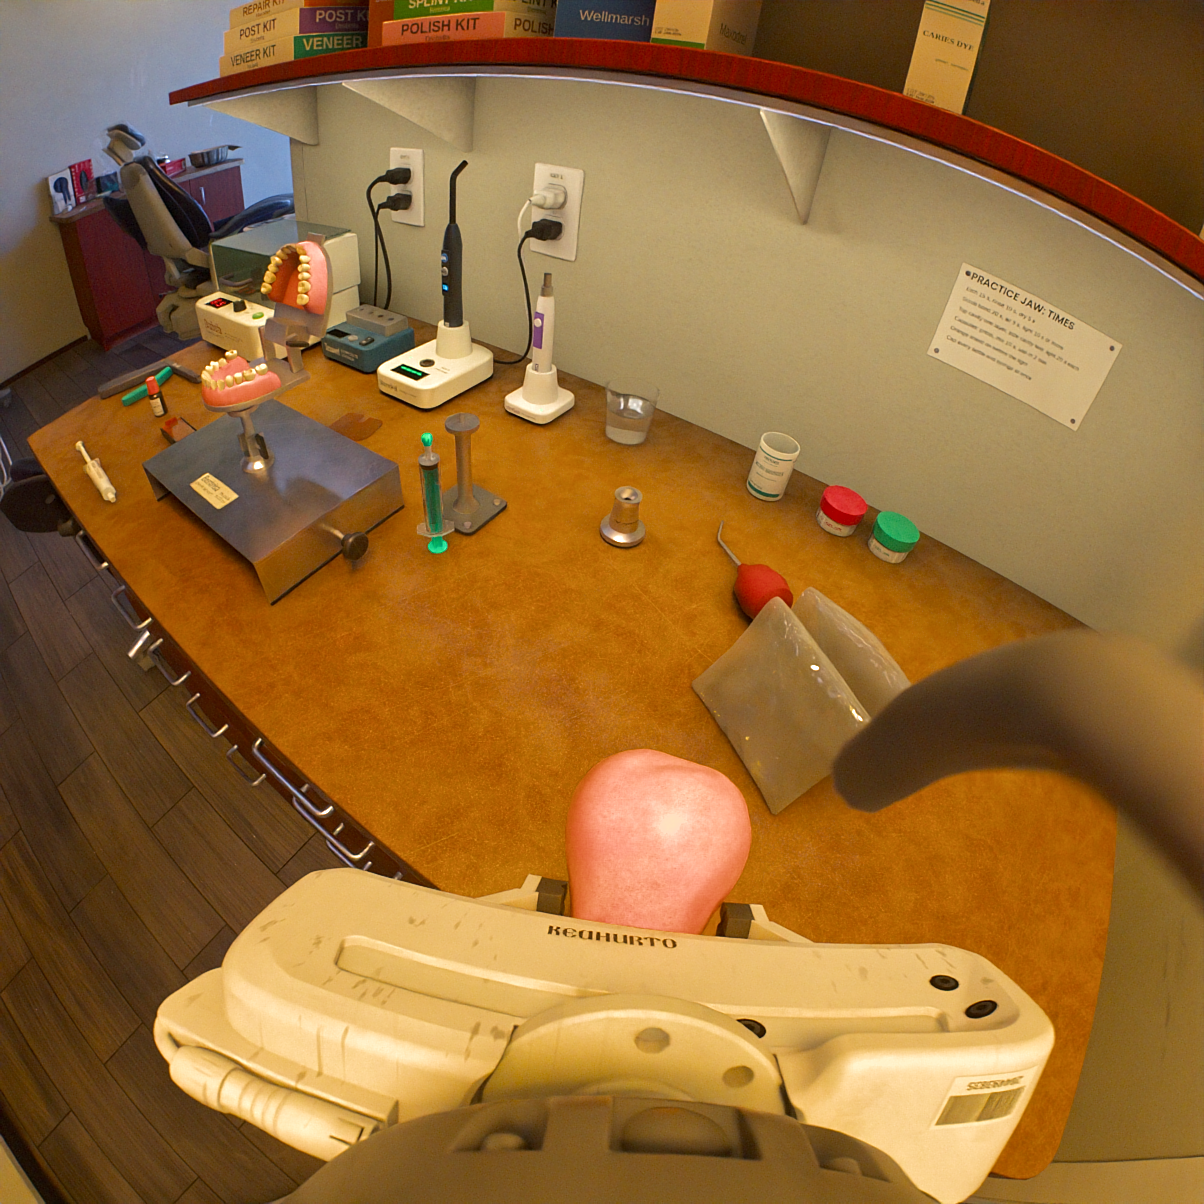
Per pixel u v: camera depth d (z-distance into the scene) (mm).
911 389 542
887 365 542
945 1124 75
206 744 1213
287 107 640
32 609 1360
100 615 1398
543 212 632
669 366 684
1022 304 428
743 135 472
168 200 1657
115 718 1201
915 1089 77
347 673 417
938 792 401
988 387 494
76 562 1514
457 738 394
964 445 542
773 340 595
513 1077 91
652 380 709
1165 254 190
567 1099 52
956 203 410
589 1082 90
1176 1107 298
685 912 175
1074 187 201
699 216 550
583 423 682
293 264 434
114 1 1465
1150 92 240
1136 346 381
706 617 498
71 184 1964
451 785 370
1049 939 318
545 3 370
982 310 454
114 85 1842
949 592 560
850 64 377
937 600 549
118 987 790
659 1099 55
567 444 648
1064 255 380
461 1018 98
